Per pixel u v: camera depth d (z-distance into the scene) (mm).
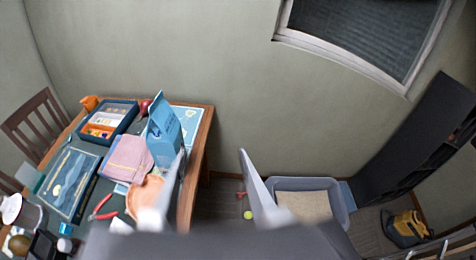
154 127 303
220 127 881
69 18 295
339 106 757
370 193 1074
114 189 349
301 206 1080
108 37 445
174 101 747
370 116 795
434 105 517
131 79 630
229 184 1250
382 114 776
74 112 744
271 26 496
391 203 1245
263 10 451
